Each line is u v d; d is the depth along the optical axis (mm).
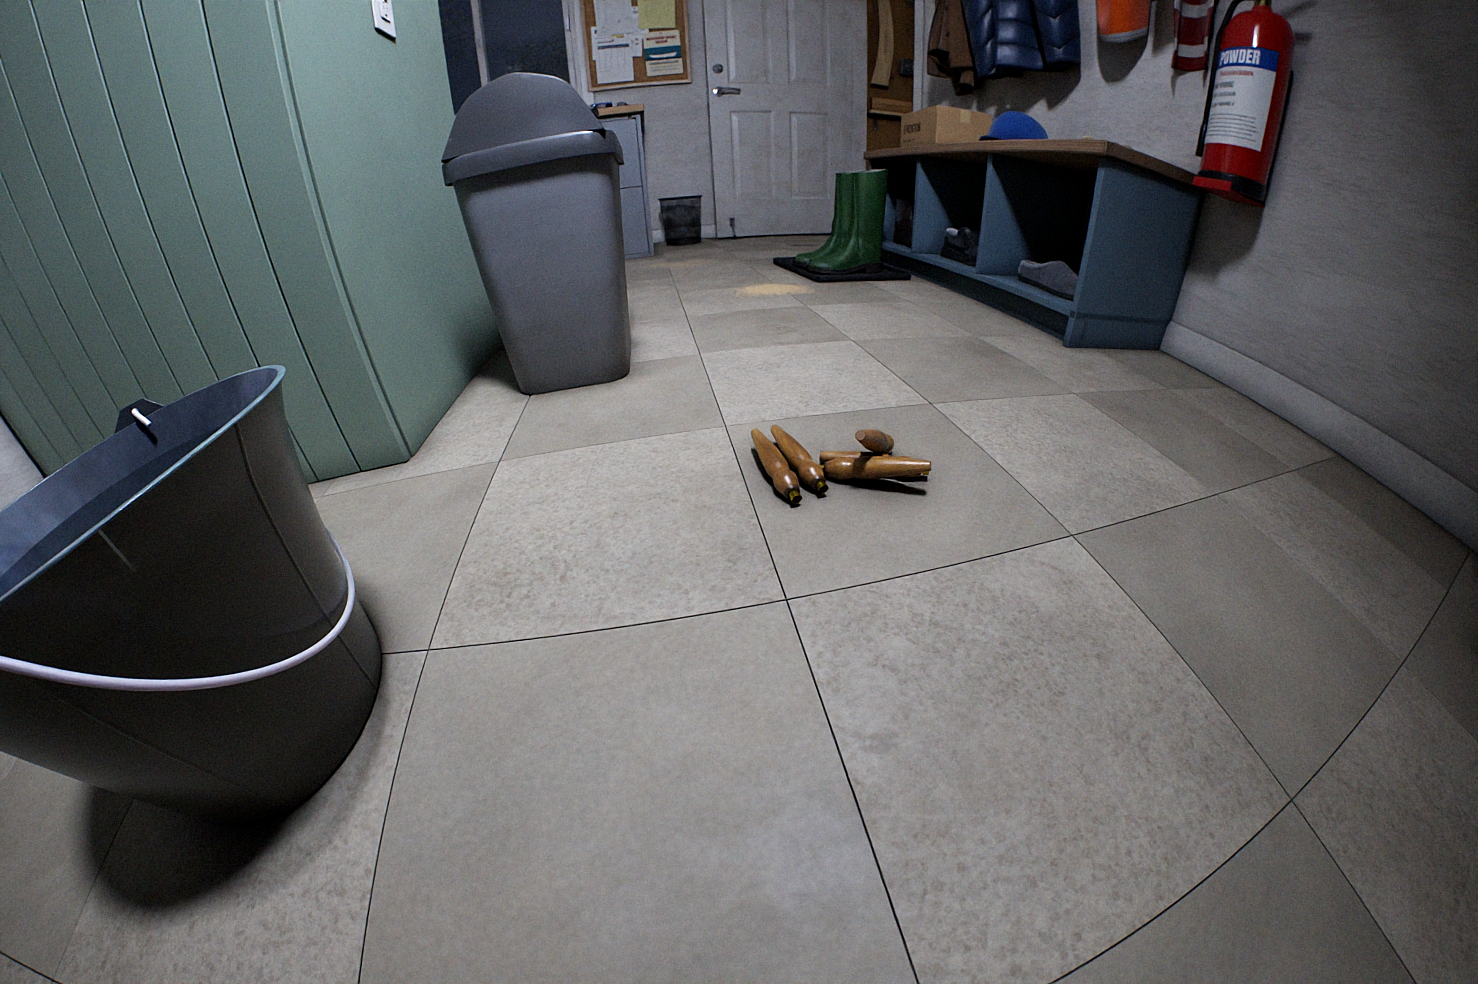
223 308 377
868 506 459
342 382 490
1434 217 253
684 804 242
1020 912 173
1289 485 453
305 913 157
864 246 1445
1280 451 531
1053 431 576
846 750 265
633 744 274
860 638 334
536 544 433
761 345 867
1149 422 602
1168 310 861
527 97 444
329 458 546
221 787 158
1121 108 786
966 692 289
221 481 152
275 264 375
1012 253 1098
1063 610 336
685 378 747
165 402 407
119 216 251
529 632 347
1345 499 416
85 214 226
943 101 1466
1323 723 200
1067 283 915
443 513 481
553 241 584
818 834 225
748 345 870
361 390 505
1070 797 219
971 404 642
